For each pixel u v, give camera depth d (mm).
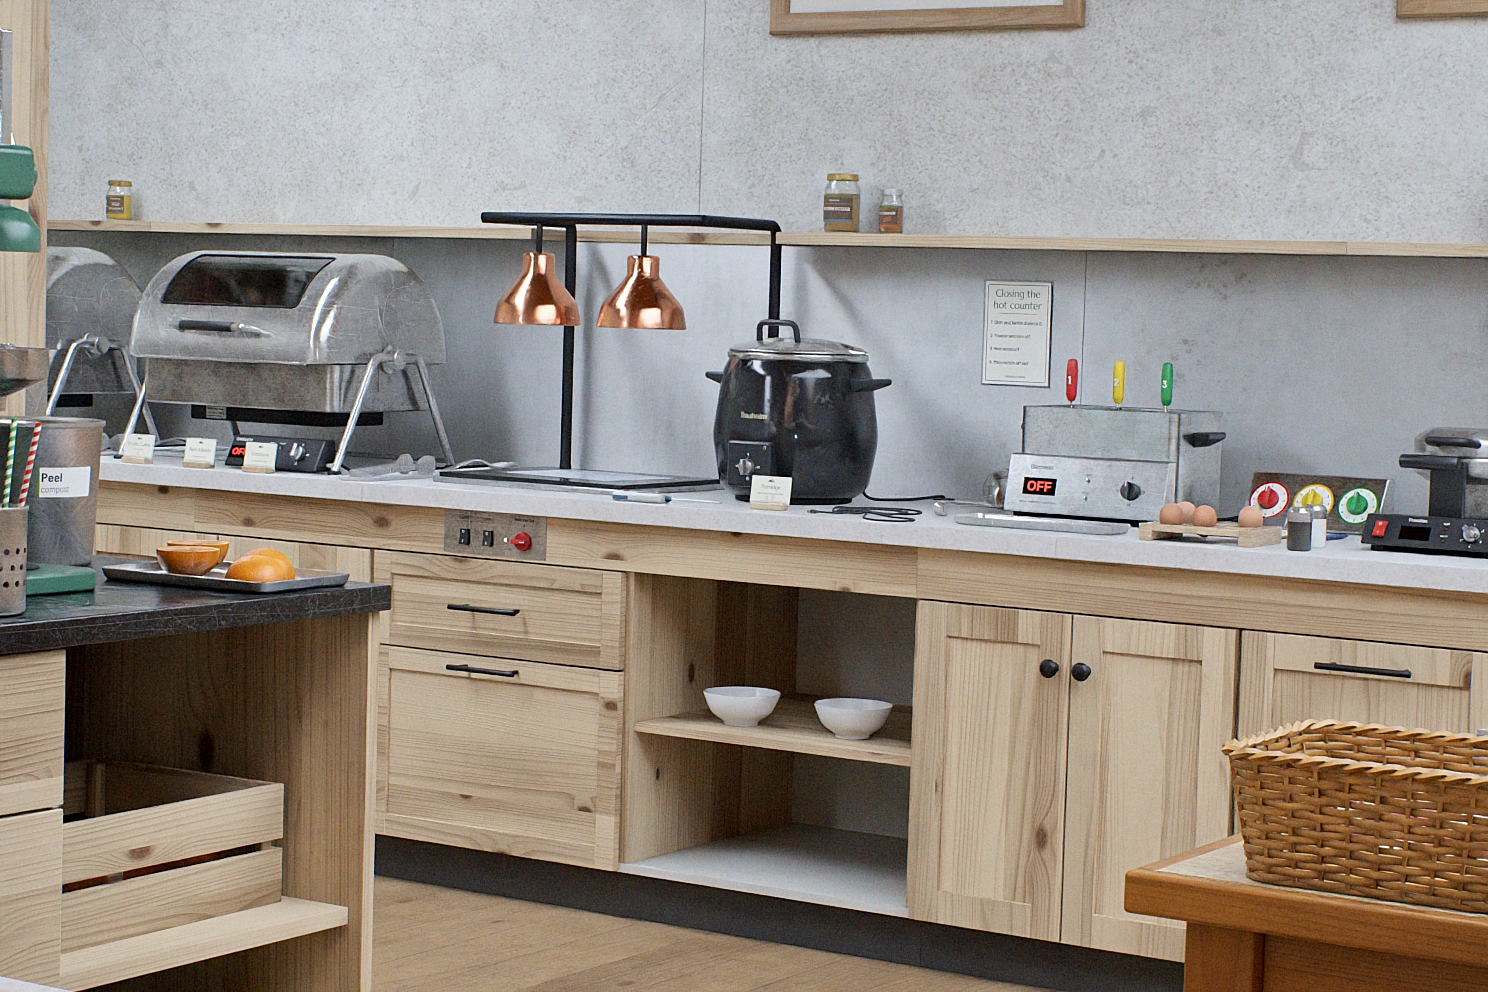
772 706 5836
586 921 5867
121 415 7420
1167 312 5869
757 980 5406
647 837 5917
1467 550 5038
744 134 6403
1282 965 2607
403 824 6135
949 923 5443
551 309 6194
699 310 6470
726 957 5586
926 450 6176
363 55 6967
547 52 6678
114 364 7039
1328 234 5694
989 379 6086
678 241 6487
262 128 7146
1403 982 2548
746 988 5341
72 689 3687
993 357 6079
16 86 3723
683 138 6489
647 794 5908
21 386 3238
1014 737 5364
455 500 5983
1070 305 5983
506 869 6076
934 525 5410
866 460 5864
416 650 6098
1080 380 5978
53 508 3495
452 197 6841
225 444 7235
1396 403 5621
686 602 5983
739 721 5827
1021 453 5652
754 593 6199
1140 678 5223
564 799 5918
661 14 6507
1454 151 5554
